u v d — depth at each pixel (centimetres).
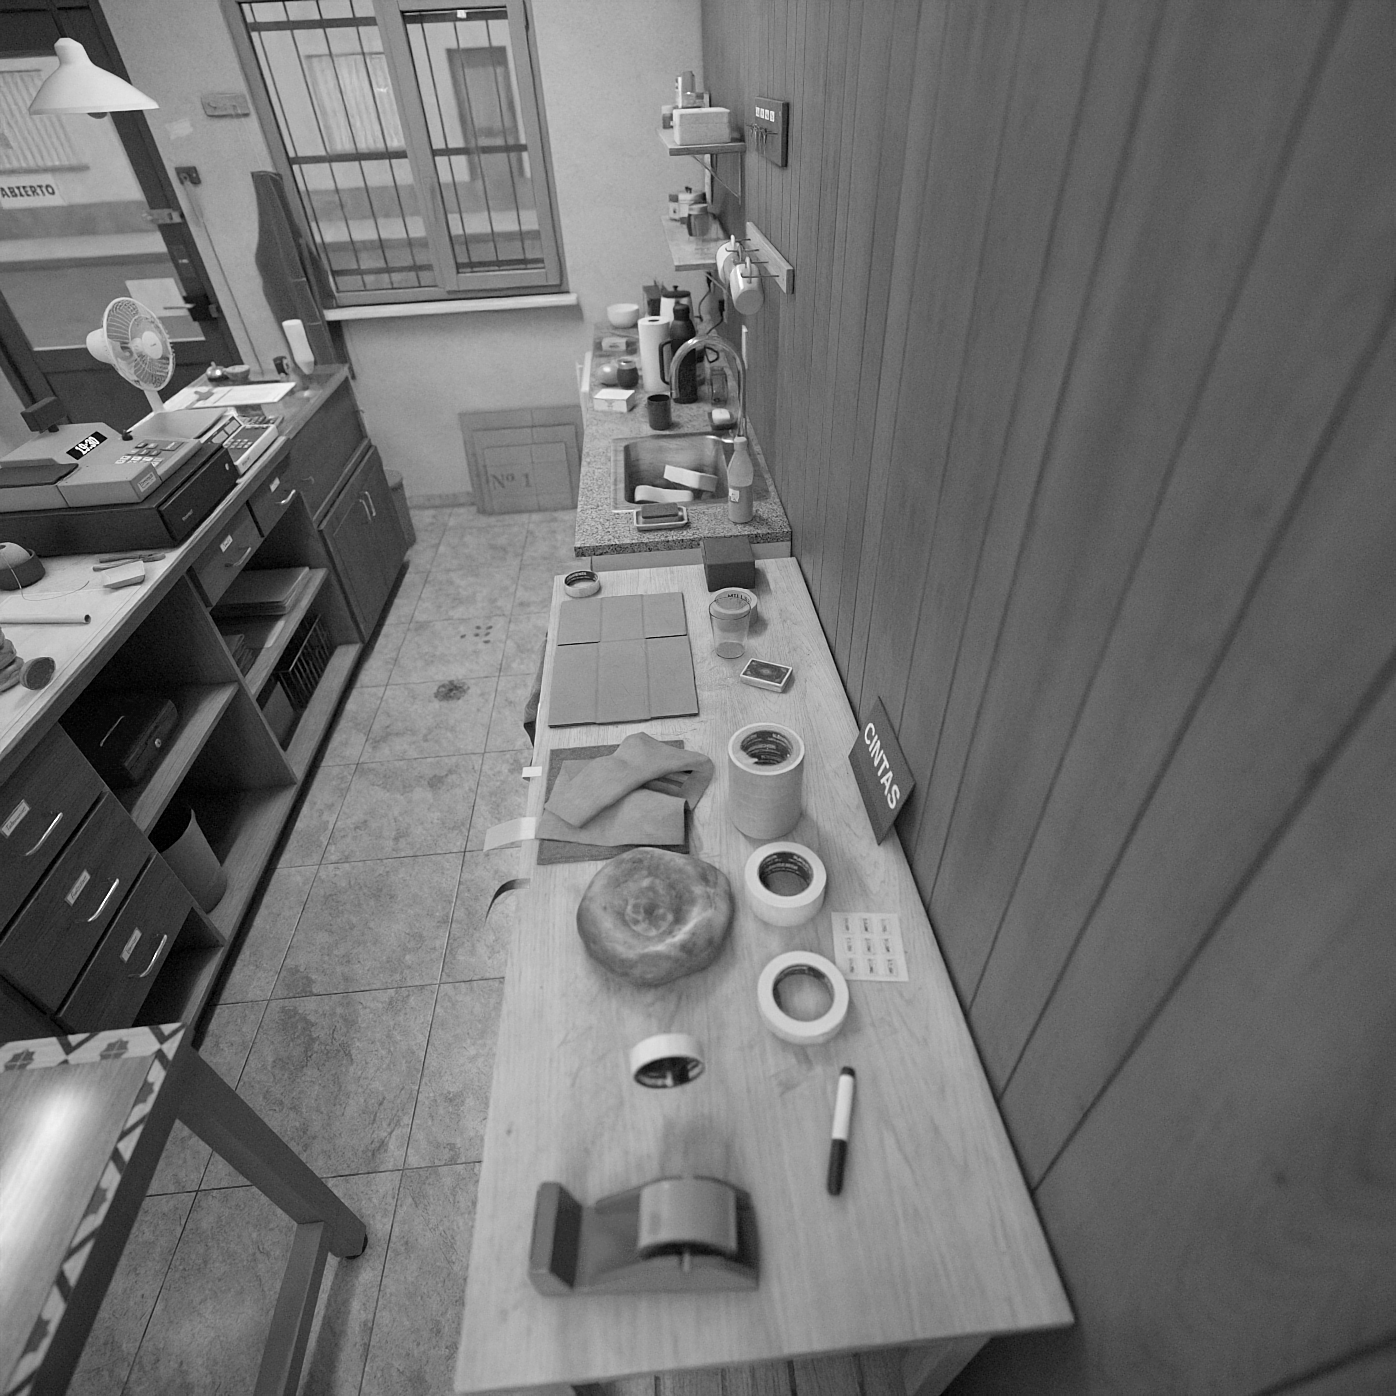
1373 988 38.8
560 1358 72.9
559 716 144.4
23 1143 91.9
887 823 116.4
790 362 177.4
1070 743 66.5
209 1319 144.9
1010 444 72.9
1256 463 43.5
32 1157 90.6
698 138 215.7
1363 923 39.1
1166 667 52.9
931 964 102.8
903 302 98.9
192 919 188.1
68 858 146.6
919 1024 96.6
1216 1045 50.9
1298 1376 46.5
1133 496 54.9
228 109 302.3
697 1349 73.0
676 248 253.0
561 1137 88.0
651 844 120.2
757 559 197.4
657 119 316.6
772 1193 82.8
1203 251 46.2
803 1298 75.7
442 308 347.1
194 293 343.9
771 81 172.4
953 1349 92.0
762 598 174.6
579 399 385.8
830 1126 87.8
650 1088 87.3
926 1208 81.2
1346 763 39.3
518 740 267.3
